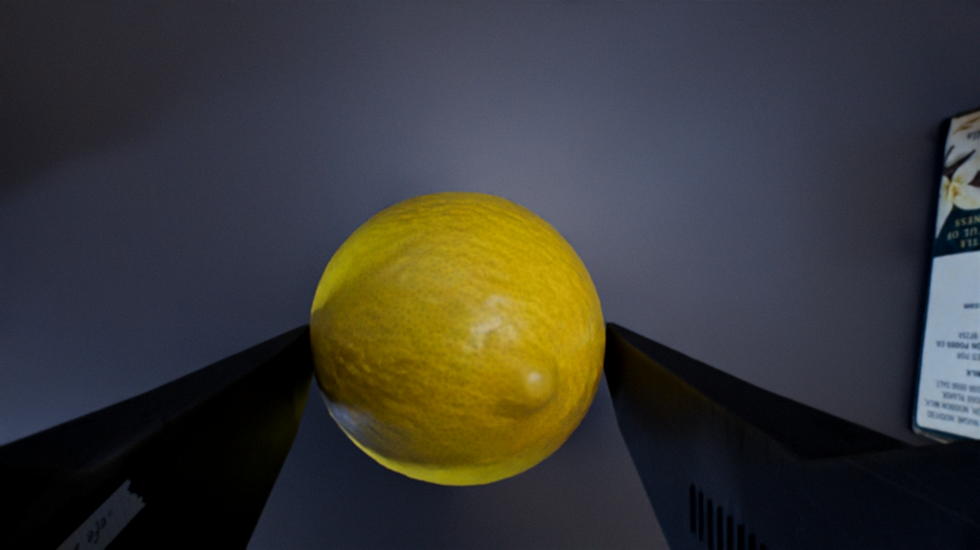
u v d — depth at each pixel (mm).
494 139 162
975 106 178
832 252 170
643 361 89
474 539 154
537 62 165
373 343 84
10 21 152
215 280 152
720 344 164
